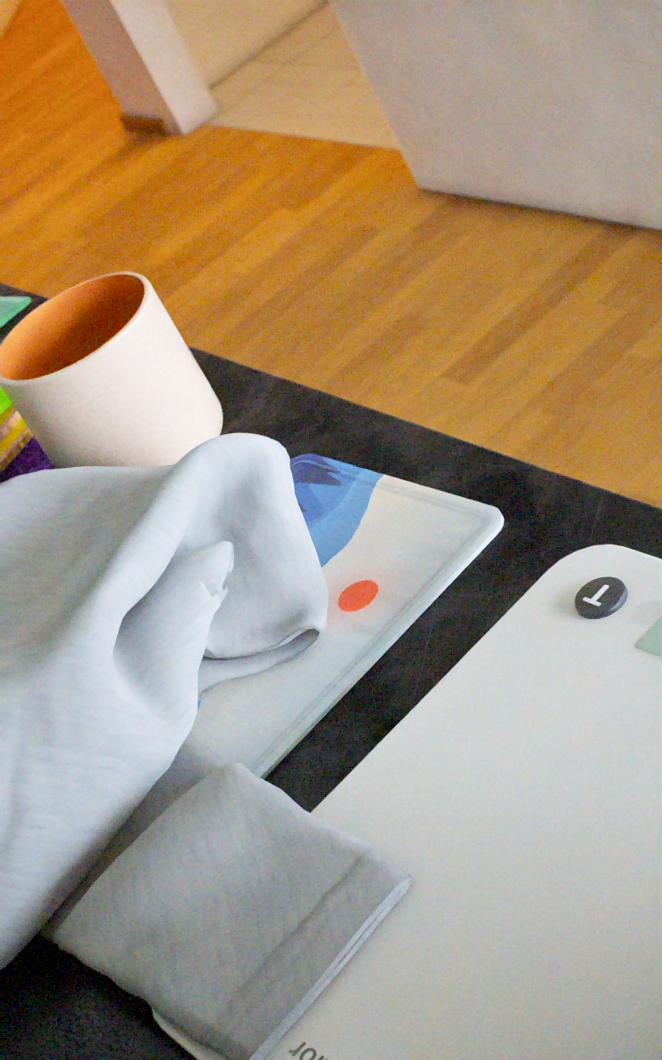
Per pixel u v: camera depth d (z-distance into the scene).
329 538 0.669
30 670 0.573
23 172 3.975
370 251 2.876
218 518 0.648
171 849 0.528
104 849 0.573
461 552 0.626
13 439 0.817
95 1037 0.520
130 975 0.505
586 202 2.608
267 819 0.524
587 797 0.486
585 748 0.501
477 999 0.447
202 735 0.609
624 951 0.439
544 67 2.446
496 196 2.795
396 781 0.525
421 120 2.805
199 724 0.615
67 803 0.554
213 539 0.647
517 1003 0.441
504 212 2.778
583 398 2.278
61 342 0.778
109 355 0.706
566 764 0.500
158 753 0.579
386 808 0.518
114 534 0.662
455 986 0.454
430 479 0.674
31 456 0.819
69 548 0.674
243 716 0.608
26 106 4.374
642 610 0.536
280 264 2.987
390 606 0.620
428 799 0.513
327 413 0.746
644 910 0.446
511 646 0.550
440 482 0.669
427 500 0.660
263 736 0.594
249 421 0.770
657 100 2.303
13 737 0.558
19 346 0.762
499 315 2.535
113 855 0.575
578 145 2.519
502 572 0.610
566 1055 0.421
